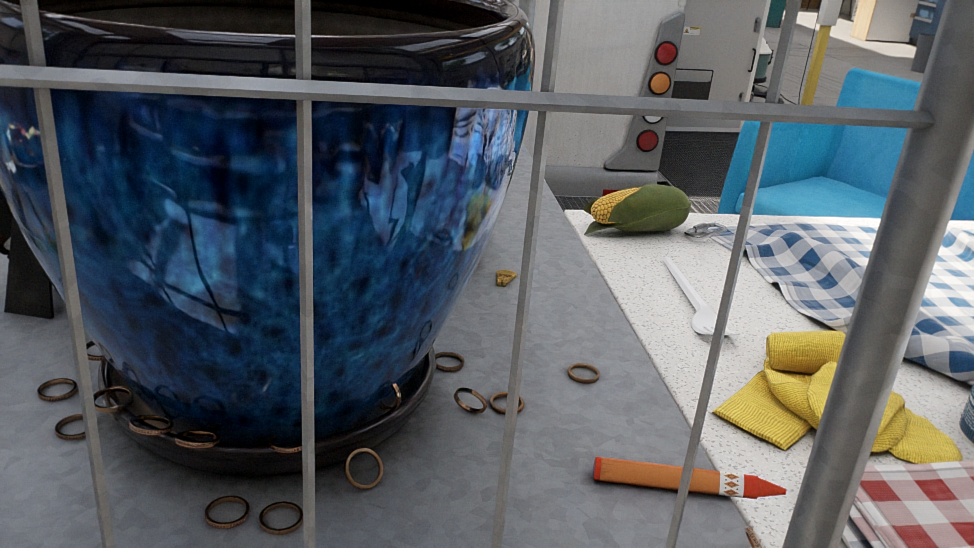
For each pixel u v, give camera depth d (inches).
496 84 13.51
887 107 108.68
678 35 151.25
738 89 202.15
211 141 11.49
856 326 12.25
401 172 12.69
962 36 10.29
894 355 12.09
